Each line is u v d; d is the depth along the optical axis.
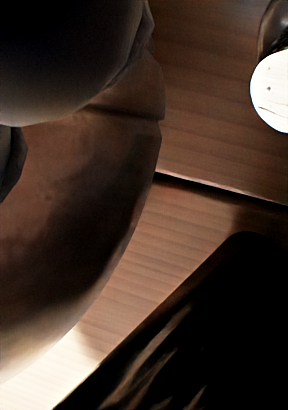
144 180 0.240
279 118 0.177
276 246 0.302
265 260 0.293
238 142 0.296
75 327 0.352
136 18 0.053
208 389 0.239
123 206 0.231
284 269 0.296
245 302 0.273
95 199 0.218
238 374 0.249
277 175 0.293
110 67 0.052
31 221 0.206
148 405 0.224
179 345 0.244
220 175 0.302
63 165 0.207
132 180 0.231
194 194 0.309
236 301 0.271
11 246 0.205
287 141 0.288
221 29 0.285
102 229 0.226
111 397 0.219
